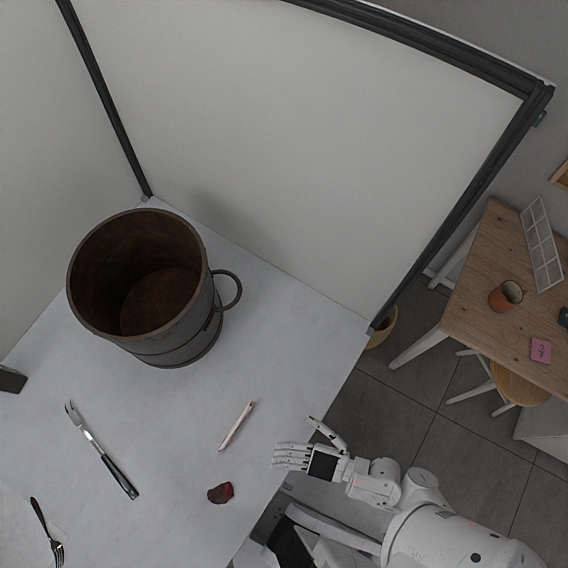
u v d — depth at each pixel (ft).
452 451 5.259
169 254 3.170
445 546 1.044
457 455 5.233
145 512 2.560
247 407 2.858
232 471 2.758
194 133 2.448
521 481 5.057
